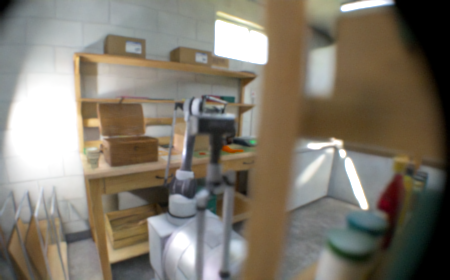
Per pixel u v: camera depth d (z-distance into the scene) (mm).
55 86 1658
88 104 1829
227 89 2612
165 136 2291
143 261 1781
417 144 178
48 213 1809
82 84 1769
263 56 273
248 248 335
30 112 1595
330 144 256
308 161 2698
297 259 1833
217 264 878
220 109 1664
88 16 1670
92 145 1877
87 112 1838
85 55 1498
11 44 1412
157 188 2364
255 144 301
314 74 3237
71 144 1817
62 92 1697
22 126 1581
